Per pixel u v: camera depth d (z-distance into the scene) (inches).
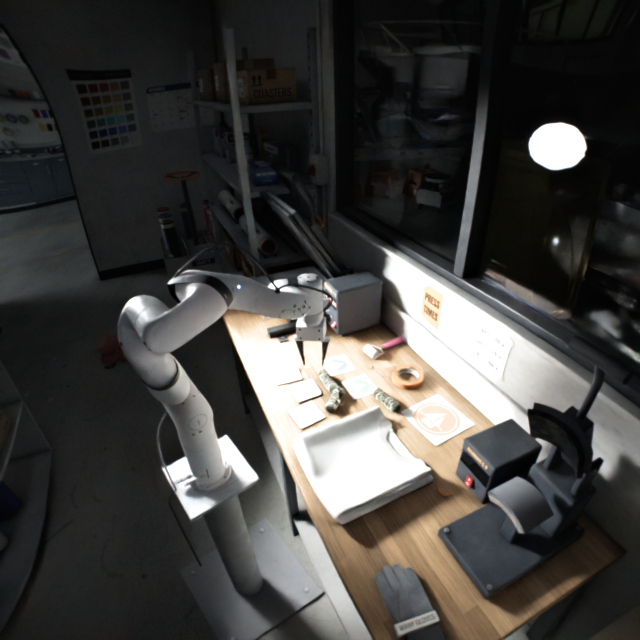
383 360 62.92
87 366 114.18
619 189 119.53
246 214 78.74
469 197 46.91
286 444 49.33
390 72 240.70
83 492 78.35
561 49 246.54
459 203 239.36
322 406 54.66
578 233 111.18
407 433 50.40
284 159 84.89
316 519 41.06
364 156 267.57
